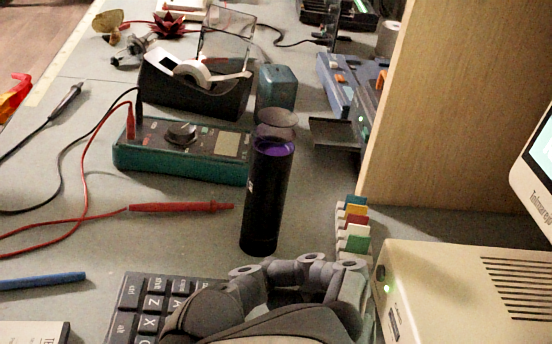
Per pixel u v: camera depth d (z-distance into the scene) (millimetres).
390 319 431
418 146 577
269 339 189
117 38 902
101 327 426
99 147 641
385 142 571
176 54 910
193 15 1049
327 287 264
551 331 401
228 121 738
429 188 611
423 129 565
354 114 696
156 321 428
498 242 592
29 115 679
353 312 210
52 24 3033
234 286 246
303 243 545
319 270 268
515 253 475
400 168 592
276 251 530
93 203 552
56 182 573
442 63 522
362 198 568
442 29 502
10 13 3086
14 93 2149
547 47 520
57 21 3082
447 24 500
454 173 601
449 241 581
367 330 248
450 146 580
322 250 540
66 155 617
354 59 905
